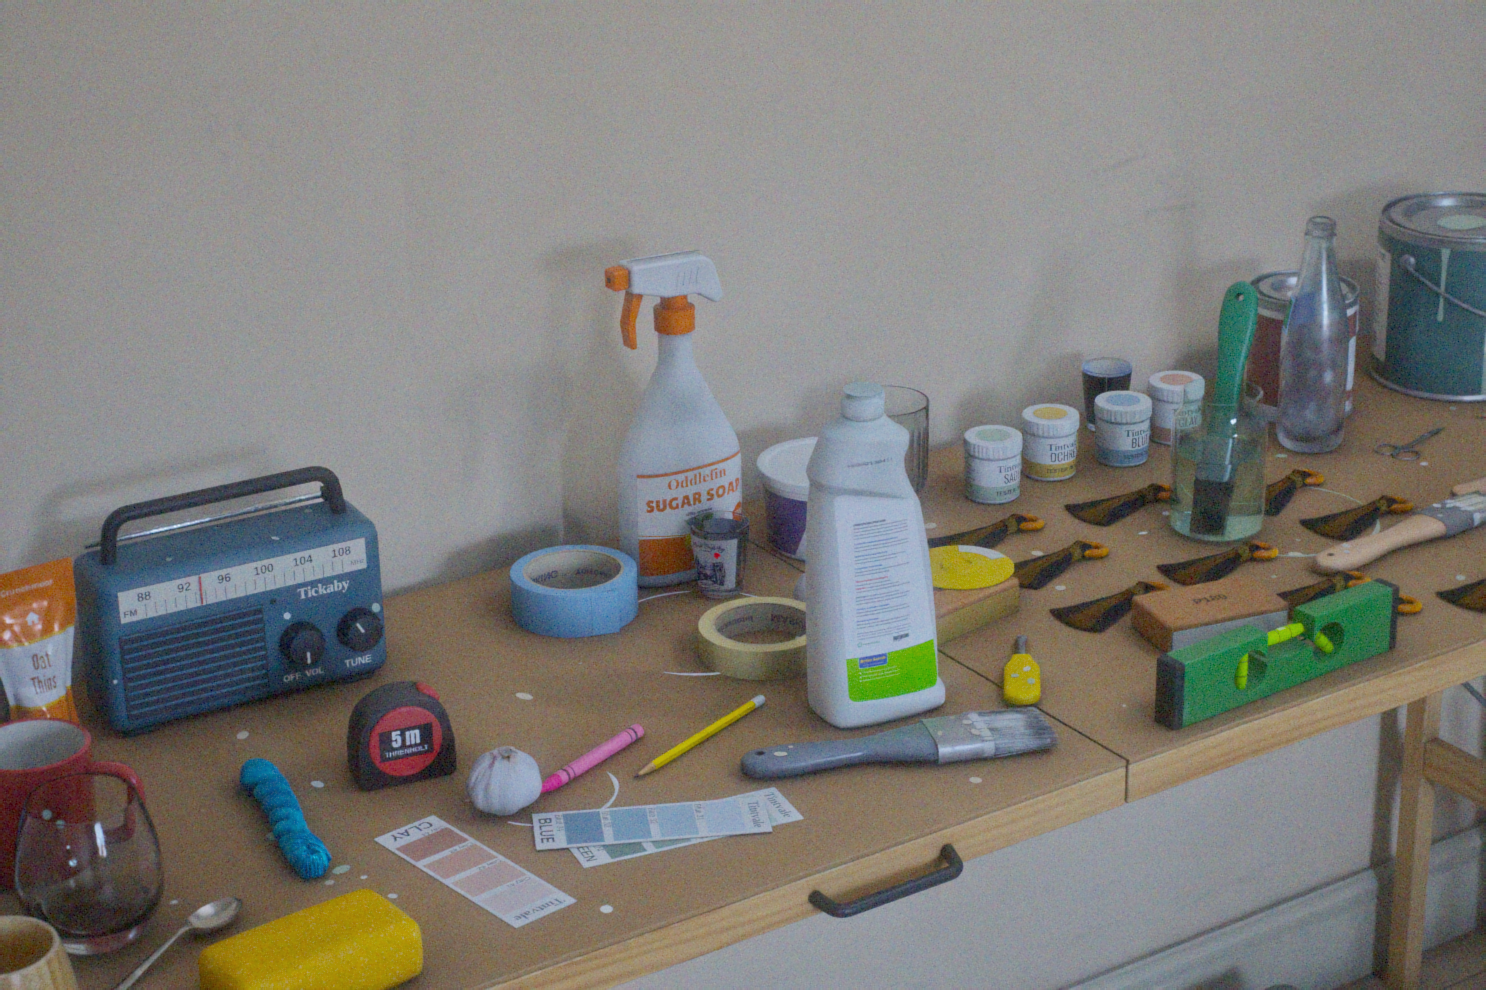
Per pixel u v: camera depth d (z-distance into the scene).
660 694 2.218
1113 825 2.983
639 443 2.356
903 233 2.598
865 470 2.088
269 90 2.221
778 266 2.534
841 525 2.100
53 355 2.192
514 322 2.405
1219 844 3.081
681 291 2.330
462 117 2.320
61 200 2.157
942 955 2.906
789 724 2.168
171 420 2.262
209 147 2.209
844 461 2.084
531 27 2.328
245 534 2.189
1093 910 3.006
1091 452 2.652
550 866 1.982
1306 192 2.855
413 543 2.418
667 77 2.413
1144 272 2.771
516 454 2.446
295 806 2.030
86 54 2.133
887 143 2.557
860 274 2.586
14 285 2.157
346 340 2.325
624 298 2.323
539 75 2.346
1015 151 2.639
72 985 1.748
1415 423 2.701
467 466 2.423
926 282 2.629
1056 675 2.234
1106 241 2.732
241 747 2.152
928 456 2.651
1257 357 2.699
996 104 2.610
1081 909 2.996
